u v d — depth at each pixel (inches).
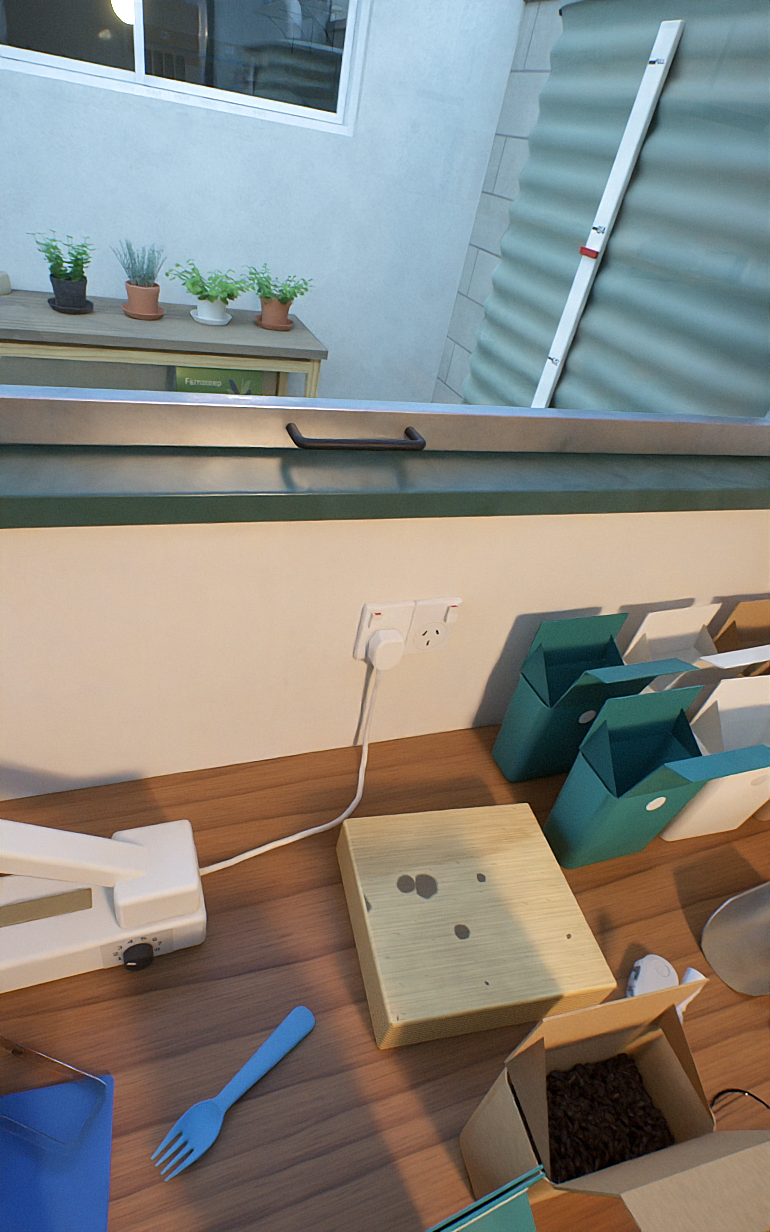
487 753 33.50
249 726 29.10
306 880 26.35
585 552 28.67
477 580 27.64
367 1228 18.32
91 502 19.11
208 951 23.57
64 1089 19.60
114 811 27.46
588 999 23.00
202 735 28.49
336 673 28.64
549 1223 19.03
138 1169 18.55
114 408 20.53
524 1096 16.16
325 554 24.13
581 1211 19.37
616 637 33.76
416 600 27.10
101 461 20.69
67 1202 17.66
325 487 21.74
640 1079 18.91
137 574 22.12
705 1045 23.71
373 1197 18.87
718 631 36.60
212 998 22.36
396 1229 18.40
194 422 21.63
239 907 25.03
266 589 24.32
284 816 28.58
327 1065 21.32
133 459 21.15
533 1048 16.16
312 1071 21.12
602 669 26.13
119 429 21.00
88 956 21.34
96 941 21.13
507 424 25.67
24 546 20.17
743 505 28.80
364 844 25.50
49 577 21.14
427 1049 22.16
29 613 21.77
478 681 32.41
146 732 27.26
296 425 22.86
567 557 28.51
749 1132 15.25
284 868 26.62
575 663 31.18
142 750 27.89
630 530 28.67
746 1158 13.52
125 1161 18.64
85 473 19.91
